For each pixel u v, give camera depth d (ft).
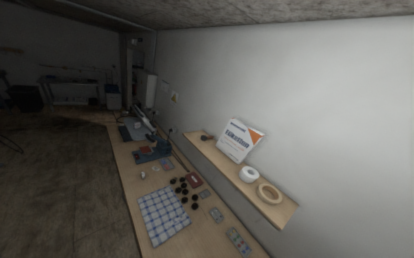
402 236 1.359
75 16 6.499
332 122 1.639
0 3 6.794
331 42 1.546
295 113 1.929
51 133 7.626
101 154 7.002
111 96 11.058
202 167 3.994
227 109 2.908
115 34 9.857
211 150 2.884
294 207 1.999
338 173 1.665
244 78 2.480
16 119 8.075
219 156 2.751
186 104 4.169
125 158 4.045
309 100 1.782
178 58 4.137
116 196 5.243
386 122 1.333
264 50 2.132
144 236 2.451
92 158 6.649
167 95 5.130
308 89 1.773
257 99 2.344
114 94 11.079
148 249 2.303
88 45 9.486
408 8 1.090
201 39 3.217
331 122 1.646
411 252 1.331
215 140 3.309
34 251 3.535
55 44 8.650
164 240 2.432
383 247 1.468
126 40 8.655
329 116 1.652
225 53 2.730
